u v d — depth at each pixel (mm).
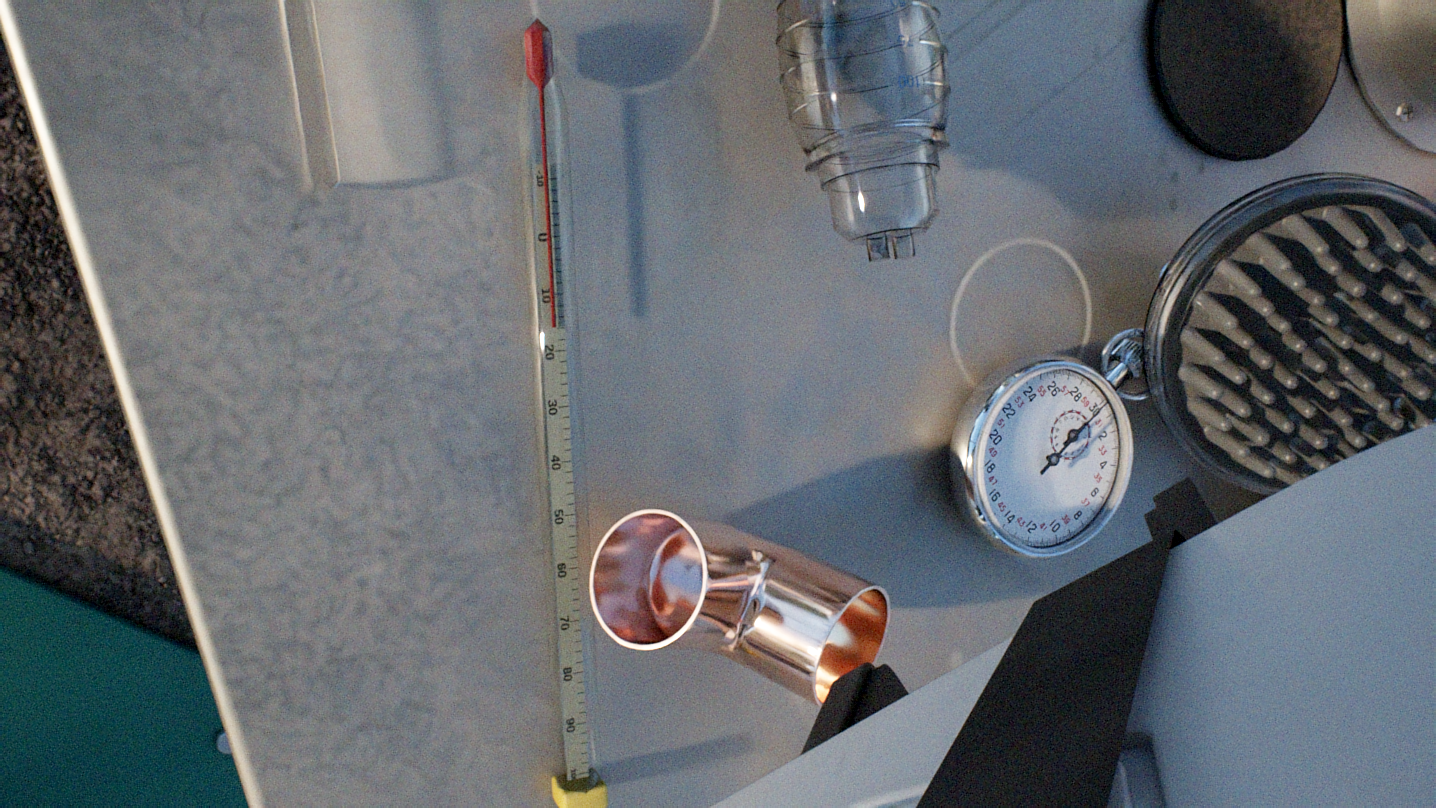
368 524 288
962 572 353
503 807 311
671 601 315
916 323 335
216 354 270
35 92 251
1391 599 63
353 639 290
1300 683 60
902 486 341
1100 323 358
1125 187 354
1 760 971
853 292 327
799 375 324
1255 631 68
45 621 968
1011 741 63
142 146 259
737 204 311
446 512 294
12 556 966
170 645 1006
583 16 289
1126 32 347
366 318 281
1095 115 347
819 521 333
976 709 73
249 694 283
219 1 260
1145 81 352
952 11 325
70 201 256
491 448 296
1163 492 158
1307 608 67
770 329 319
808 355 324
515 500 300
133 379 265
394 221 280
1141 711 67
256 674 283
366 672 293
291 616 284
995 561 356
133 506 994
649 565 313
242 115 265
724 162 308
